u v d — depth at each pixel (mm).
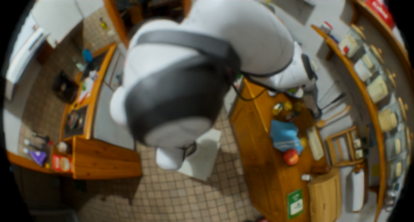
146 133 82
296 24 564
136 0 2270
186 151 413
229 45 96
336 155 458
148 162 1324
